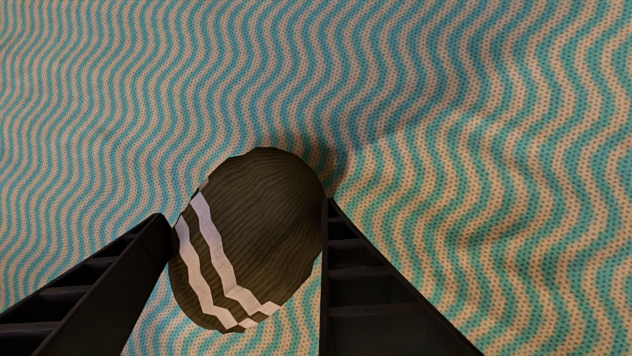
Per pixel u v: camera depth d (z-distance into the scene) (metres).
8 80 0.241
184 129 0.194
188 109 0.196
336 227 0.113
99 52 0.221
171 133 0.197
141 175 0.198
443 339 0.072
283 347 0.162
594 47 0.143
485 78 0.153
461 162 0.151
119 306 0.105
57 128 0.222
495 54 0.154
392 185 0.158
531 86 0.148
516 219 0.142
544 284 0.137
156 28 0.210
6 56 0.245
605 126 0.138
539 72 0.148
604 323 0.130
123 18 0.219
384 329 0.079
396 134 0.161
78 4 0.232
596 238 0.134
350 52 0.173
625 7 0.142
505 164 0.146
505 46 0.153
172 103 0.199
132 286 0.111
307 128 0.174
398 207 0.156
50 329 0.084
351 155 0.166
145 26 0.213
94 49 0.222
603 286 0.131
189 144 0.192
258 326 0.167
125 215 0.198
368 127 0.165
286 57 0.183
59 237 0.209
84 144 0.214
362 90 0.168
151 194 0.195
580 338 0.131
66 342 0.084
